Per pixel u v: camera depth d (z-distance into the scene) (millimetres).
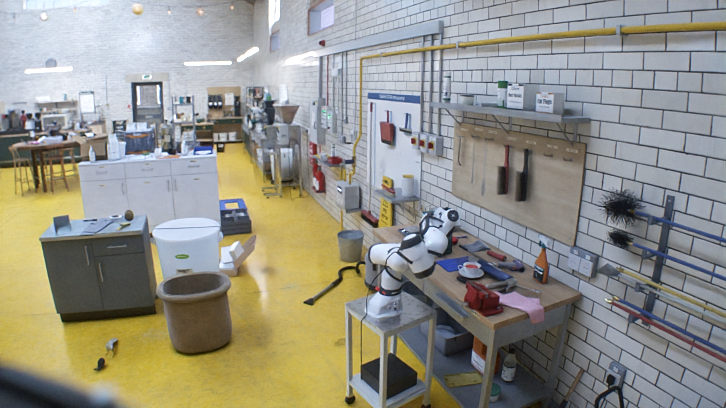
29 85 11432
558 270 2347
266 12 11369
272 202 7179
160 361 2802
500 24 2690
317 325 3468
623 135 1898
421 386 2403
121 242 3186
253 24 14032
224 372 2764
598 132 2042
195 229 3549
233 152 12347
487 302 2015
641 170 1812
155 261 4567
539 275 2303
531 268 2514
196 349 2921
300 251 5085
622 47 1852
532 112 2174
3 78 11009
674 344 1626
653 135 1739
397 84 4169
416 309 2329
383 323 2182
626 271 1835
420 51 3704
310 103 7301
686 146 1584
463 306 1998
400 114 4125
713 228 1474
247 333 3288
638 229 1837
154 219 5138
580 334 2180
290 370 2847
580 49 2101
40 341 2782
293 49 8347
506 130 2703
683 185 1607
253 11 13981
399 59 4091
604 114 1997
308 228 5919
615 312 1959
